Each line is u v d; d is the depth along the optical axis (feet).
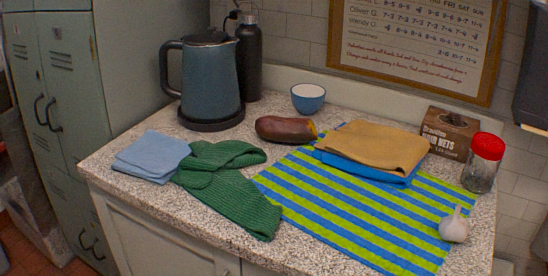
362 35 3.150
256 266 2.199
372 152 2.706
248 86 3.517
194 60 2.932
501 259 3.390
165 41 3.399
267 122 2.942
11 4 3.124
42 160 4.183
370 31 3.097
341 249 2.046
